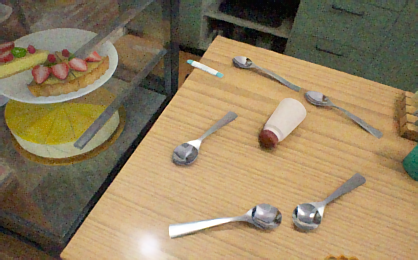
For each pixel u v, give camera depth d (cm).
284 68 80.0
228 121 65.1
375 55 176.9
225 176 56.6
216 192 54.3
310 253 48.7
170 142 60.7
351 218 53.4
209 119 65.7
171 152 59.1
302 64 81.8
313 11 172.6
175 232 48.5
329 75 79.7
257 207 51.9
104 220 49.2
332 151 62.9
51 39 69.5
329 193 56.3
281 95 72.9
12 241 74.3
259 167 58.7
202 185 54.9
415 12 154.4
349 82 78.5
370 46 174.3
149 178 54.9
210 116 66.3
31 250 73.4
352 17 167.0
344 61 186.5
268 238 49.7
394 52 171.6
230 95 71.4
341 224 52.4
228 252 47.6
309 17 175.8
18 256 72.2
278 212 51.7
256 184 56.1
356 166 60.9
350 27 171.1
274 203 53.9
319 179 58.1
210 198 53.4
